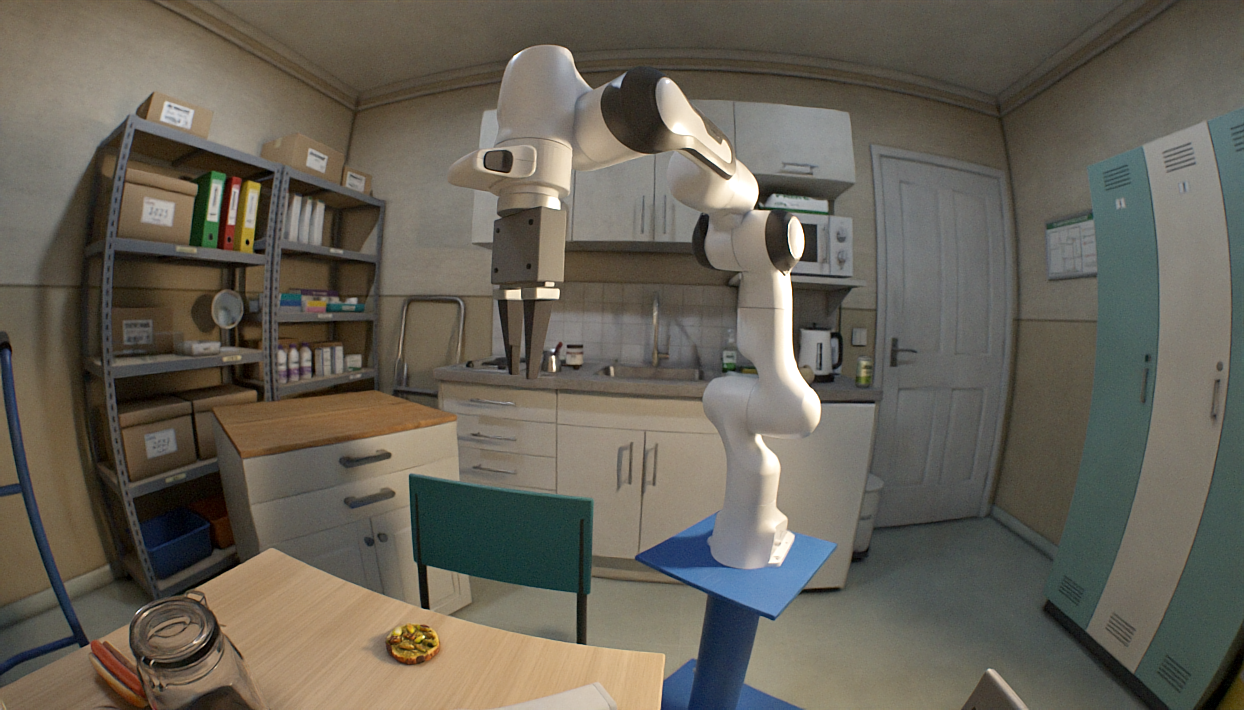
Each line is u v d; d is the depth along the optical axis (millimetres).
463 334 2378
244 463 824
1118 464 770
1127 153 695
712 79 2127
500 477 1757
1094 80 978
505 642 453
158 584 853
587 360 2270
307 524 967
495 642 450
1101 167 845
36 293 592
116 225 775
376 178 2444
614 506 1689
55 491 613
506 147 400
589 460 1697
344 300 2504
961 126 1903
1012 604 1107
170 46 985
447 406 1781
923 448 2026
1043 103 1413
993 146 1869
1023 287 1833
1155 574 461
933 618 1208
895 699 864
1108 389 874
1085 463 946
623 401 1669
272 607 402
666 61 2159
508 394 1737
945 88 1897
